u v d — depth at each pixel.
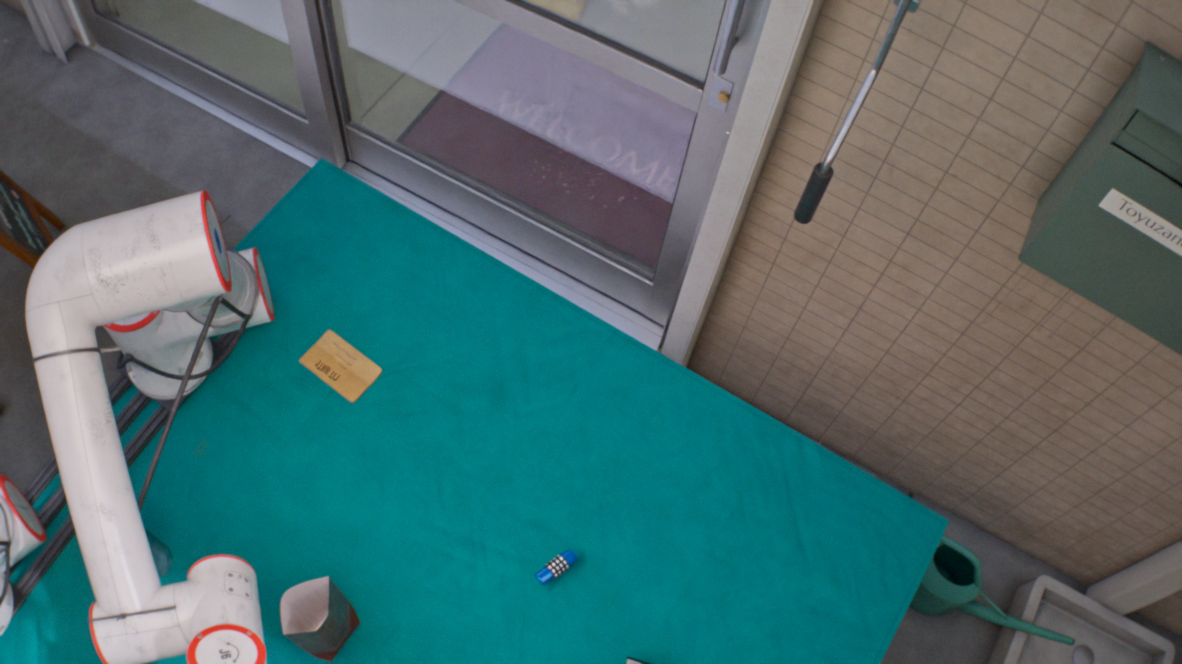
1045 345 1.638
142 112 2.683
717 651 1.403
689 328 2.079
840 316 1.907
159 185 2.564
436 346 1.607
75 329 0.955
